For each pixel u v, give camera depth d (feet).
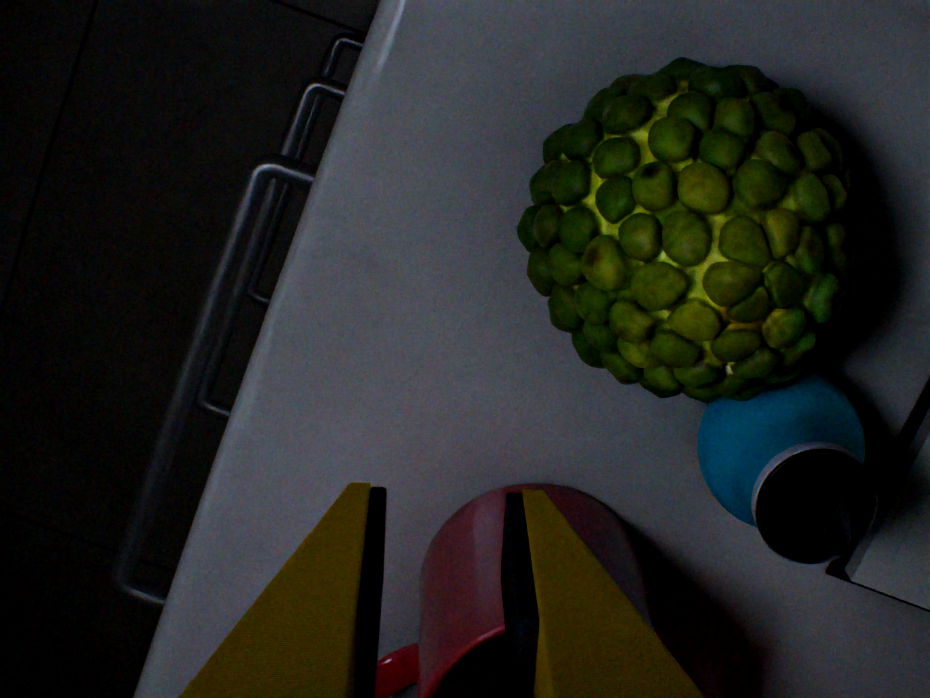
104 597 4.992
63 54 4.397
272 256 4.615
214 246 4.601
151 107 4.456
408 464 1.654
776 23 1.502
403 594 1.707
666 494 1.671
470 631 1.385
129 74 4.421
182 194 4.545
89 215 4.561
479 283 1.587
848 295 1.382
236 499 1.664
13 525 4.900
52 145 4.487
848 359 1.622
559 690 0.422
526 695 0.482
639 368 1.396
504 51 1.508
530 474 1.660
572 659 0.441
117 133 4.479
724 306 1.233
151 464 1.961
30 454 4.817
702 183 1.233
